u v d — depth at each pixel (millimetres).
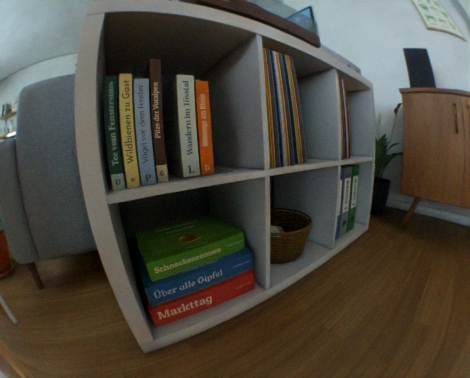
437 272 484
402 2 598
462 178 535
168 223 738
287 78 476
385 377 224
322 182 728
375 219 1059
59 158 484
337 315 453
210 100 633
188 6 287
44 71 1887
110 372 283
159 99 342
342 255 745
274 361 349
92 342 356
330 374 288
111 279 310
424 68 616
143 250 455
